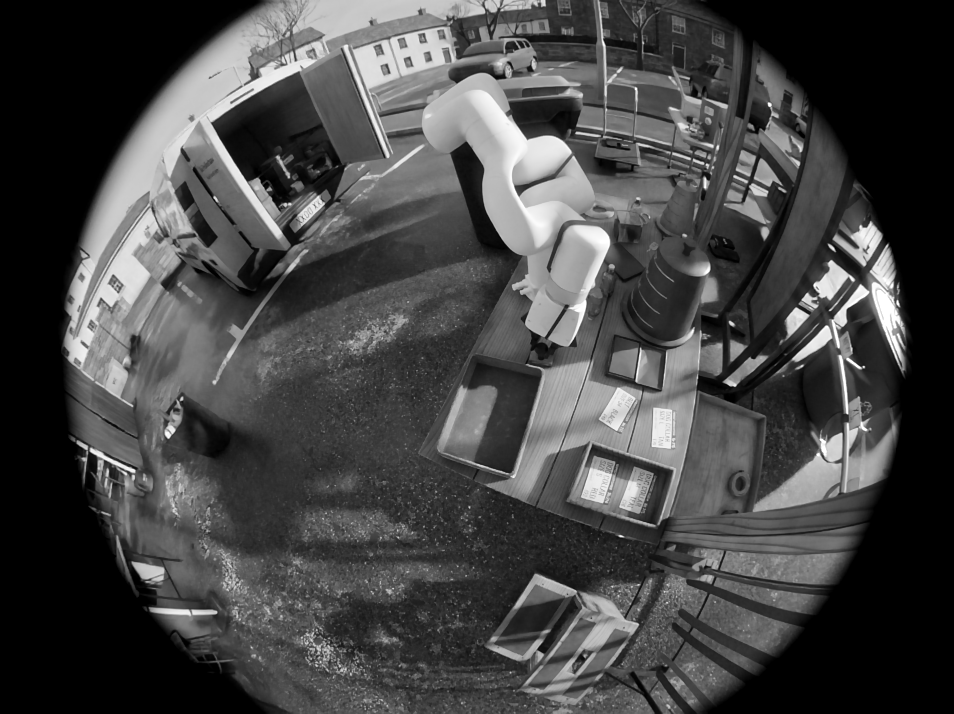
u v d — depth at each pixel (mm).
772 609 264
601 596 903
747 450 978
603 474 537
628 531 476
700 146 1339
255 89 1070
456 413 648
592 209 938
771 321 792
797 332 618
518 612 822
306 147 2376
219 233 1476
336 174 2249
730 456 993
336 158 2488
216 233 1451
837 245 640
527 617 806
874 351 446
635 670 621
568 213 433
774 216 1529
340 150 2083
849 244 610
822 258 441
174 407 1234
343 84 1399
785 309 692
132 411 2132
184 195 1048
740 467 954
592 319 717
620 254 800
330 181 2221
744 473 934
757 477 868
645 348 654
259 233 1535
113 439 1307
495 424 631
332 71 1279
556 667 539
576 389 642
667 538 428
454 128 405
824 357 919
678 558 360
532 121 1136
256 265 1886
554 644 635
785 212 666
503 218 413
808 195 460
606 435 581
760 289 994
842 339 374
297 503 1362
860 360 562
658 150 2553
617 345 659
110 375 2323
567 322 530
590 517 507
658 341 644
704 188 1052
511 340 729
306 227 2214
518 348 716
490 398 661
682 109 1647
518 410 637
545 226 408
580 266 424
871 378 480
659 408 582
